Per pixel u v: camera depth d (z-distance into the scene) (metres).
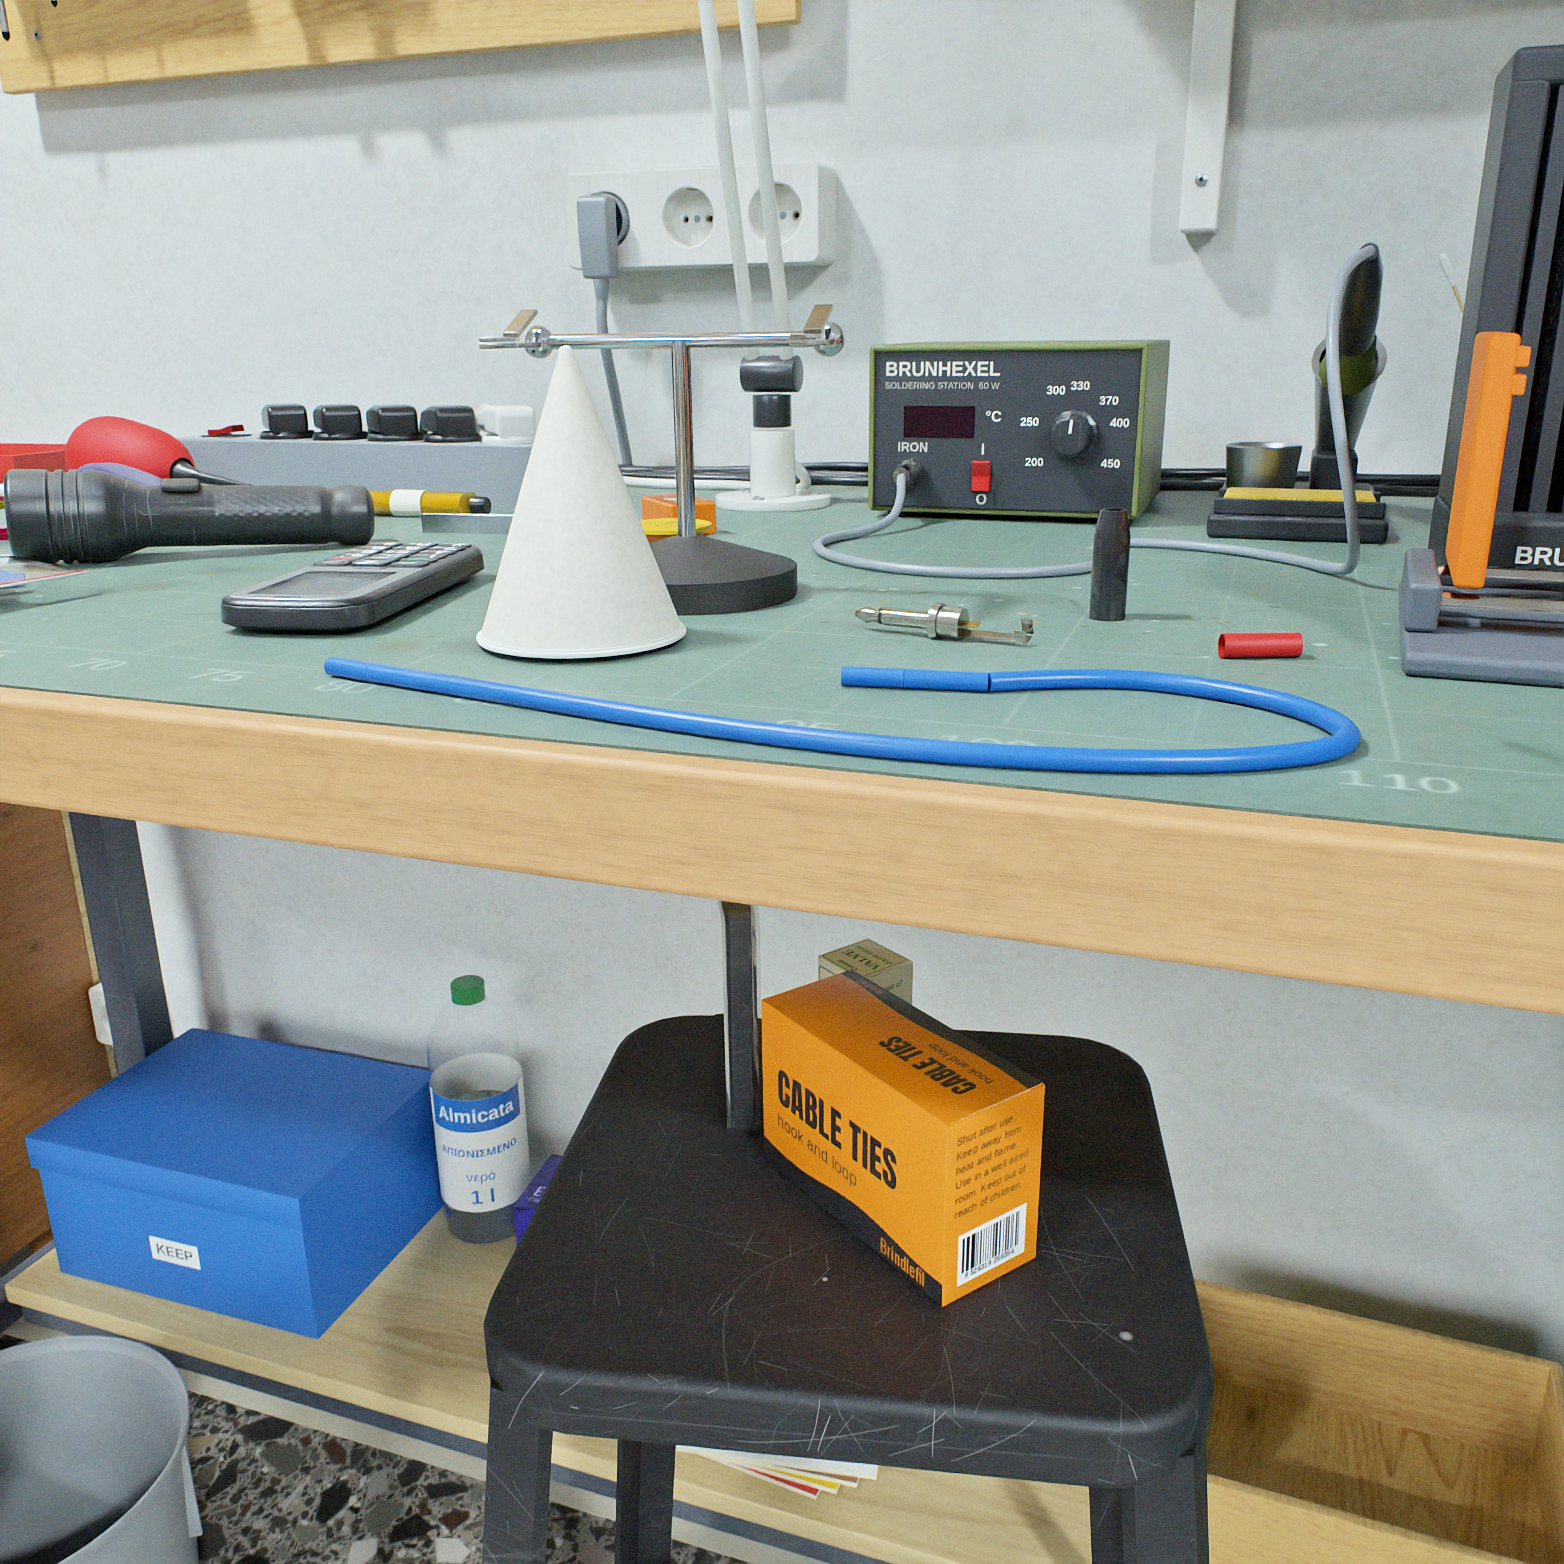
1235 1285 1.113
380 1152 1.183
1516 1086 0.986
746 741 0.357
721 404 1.038
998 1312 0.511
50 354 1.243
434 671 0.438
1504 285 0.524
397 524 0.775
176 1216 1.140
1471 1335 1.055
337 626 0.485
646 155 1.001
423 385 1.121
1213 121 0.842
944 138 0.927
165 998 1.348
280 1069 1.270
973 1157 0.502
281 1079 1.253
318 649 0.470
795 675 0.427
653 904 1.197
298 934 1.353
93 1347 1.045
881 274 0.968
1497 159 0.521
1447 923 0.286
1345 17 0.829
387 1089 1.234
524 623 0.447
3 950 1.329
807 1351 0.493
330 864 1.311
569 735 0.367
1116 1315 0.509
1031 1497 0.968
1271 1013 1.033
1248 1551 0.872
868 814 0.325
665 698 0.402
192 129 1.123
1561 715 0.374
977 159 0.924
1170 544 0.654
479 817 0.365
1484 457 0.420
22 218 1.208
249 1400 1.342
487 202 1.054
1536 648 0.415
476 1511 1.214
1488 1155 1.008
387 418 0.858
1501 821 0.295
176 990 1.437
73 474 0.638
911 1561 0.930
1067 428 0.710
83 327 1.221
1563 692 0.397
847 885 0.333
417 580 0.531
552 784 0.354
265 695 0.411
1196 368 0.916
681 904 1.187
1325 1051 1.027
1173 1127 1.089
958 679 0.403
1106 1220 0.563
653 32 0.943
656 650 0.463
